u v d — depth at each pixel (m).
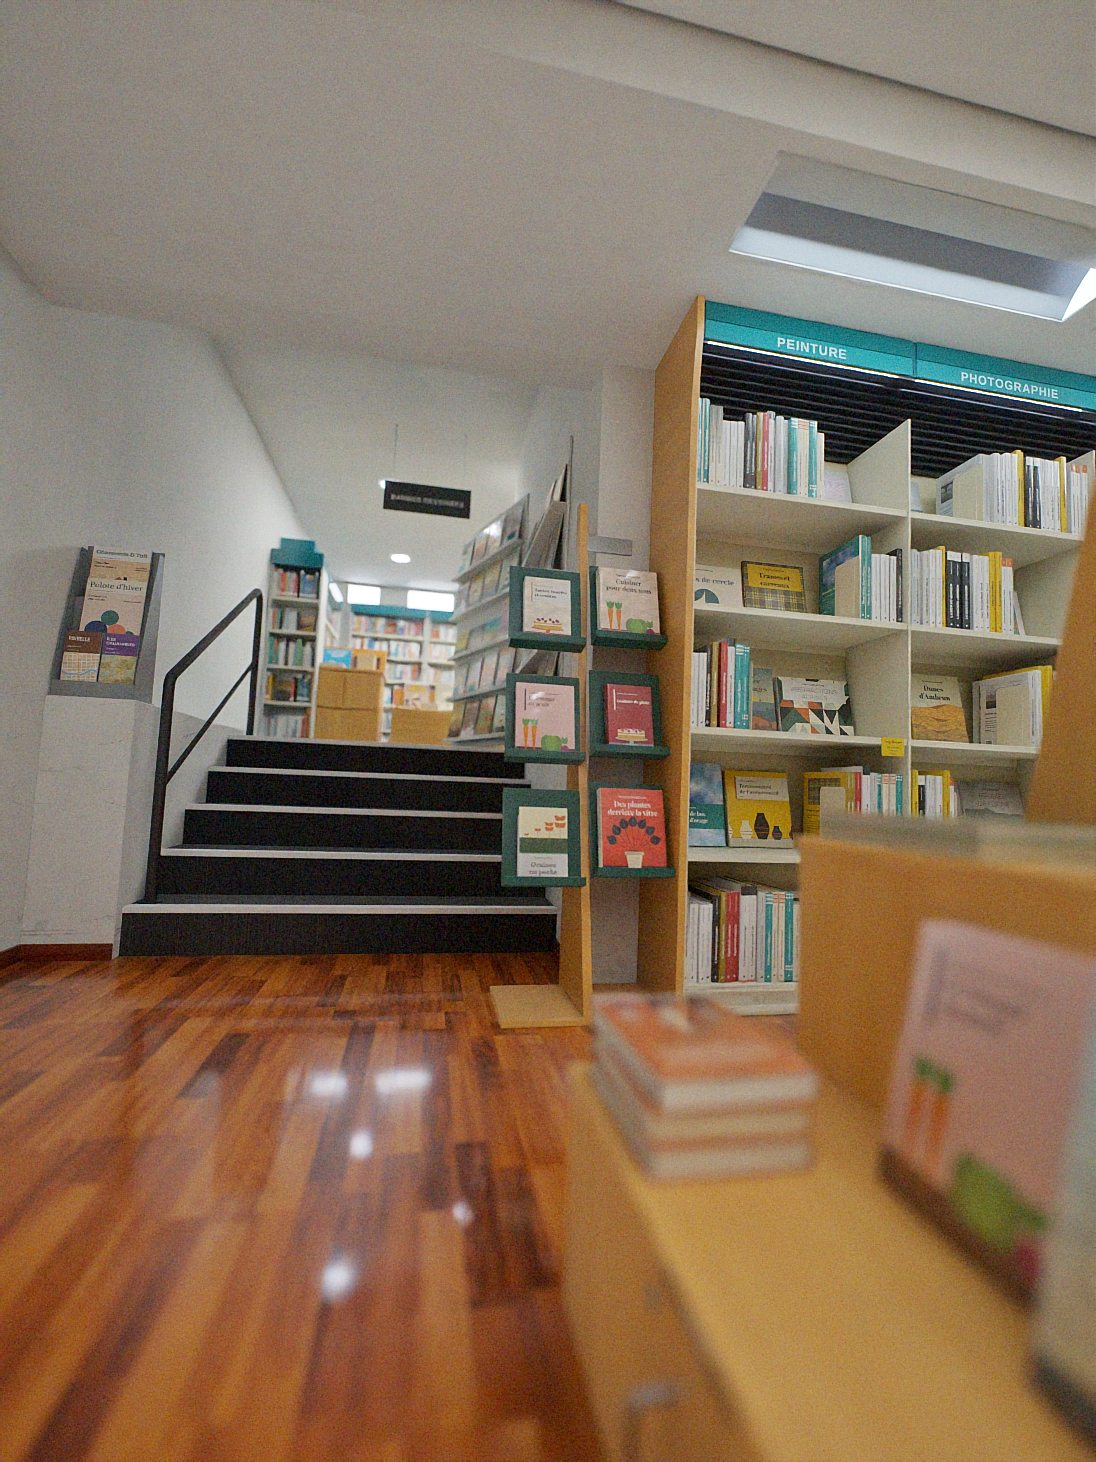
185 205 1.856
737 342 2.139
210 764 3.310
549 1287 0.902
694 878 2.372
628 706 2.152
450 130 1.611
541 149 1.650
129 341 2.851
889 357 2.252
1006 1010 0.545
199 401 3.695
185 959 2.400
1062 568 2.530
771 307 2.152
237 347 3.922
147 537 3.134
